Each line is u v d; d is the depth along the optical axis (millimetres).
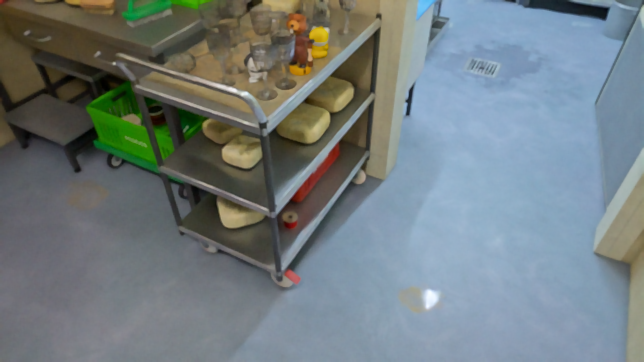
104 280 1940
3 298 1877
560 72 3220
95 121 2287
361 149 2285
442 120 2795
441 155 2546
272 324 1783
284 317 1806
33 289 1909
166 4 1729
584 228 2142
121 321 1796
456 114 2842
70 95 2907
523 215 2205
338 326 1775
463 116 2826
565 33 3683
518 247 2060
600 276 1941
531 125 2752
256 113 1231
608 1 3757
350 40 1689
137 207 2259
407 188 2350
